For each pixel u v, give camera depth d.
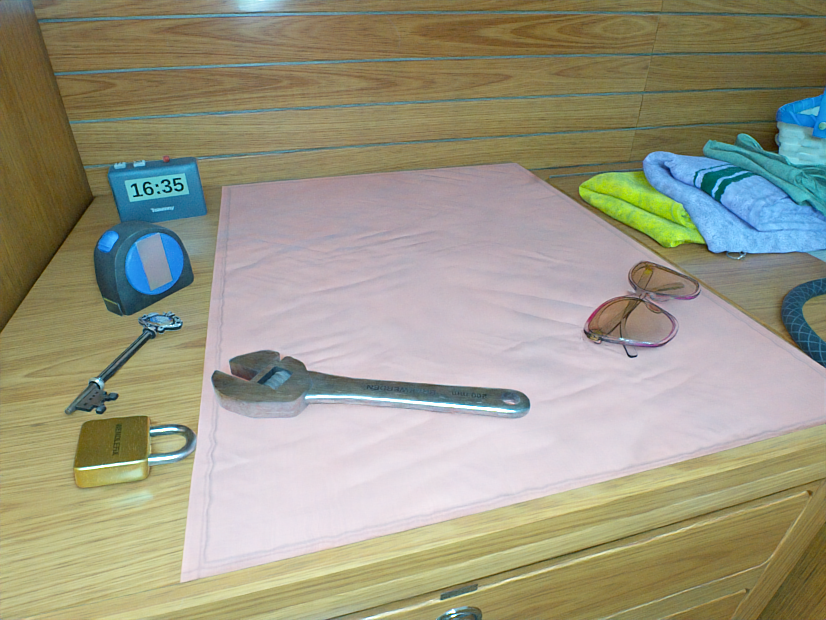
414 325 0.417
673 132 0.874
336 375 0.347
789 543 0.382
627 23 0.755
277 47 0.652
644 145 0.872
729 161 0.682
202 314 0.432
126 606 0.205
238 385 0.330
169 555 0.248
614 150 0.861
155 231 0.426
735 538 0.349
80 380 0.358
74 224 0.603
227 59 0.644
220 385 0.329
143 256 0.418
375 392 0.332
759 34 0.821
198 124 0.673
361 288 0.468
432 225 0.591
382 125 0.738
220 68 0.647
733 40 0.814
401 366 0.372
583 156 0.851
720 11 0.783
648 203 0.623
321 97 0.697
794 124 0.736
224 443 0.308
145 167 0.577
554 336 0.405
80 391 0.349
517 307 0.441
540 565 0.293
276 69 0.665
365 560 0.226
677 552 0.334
